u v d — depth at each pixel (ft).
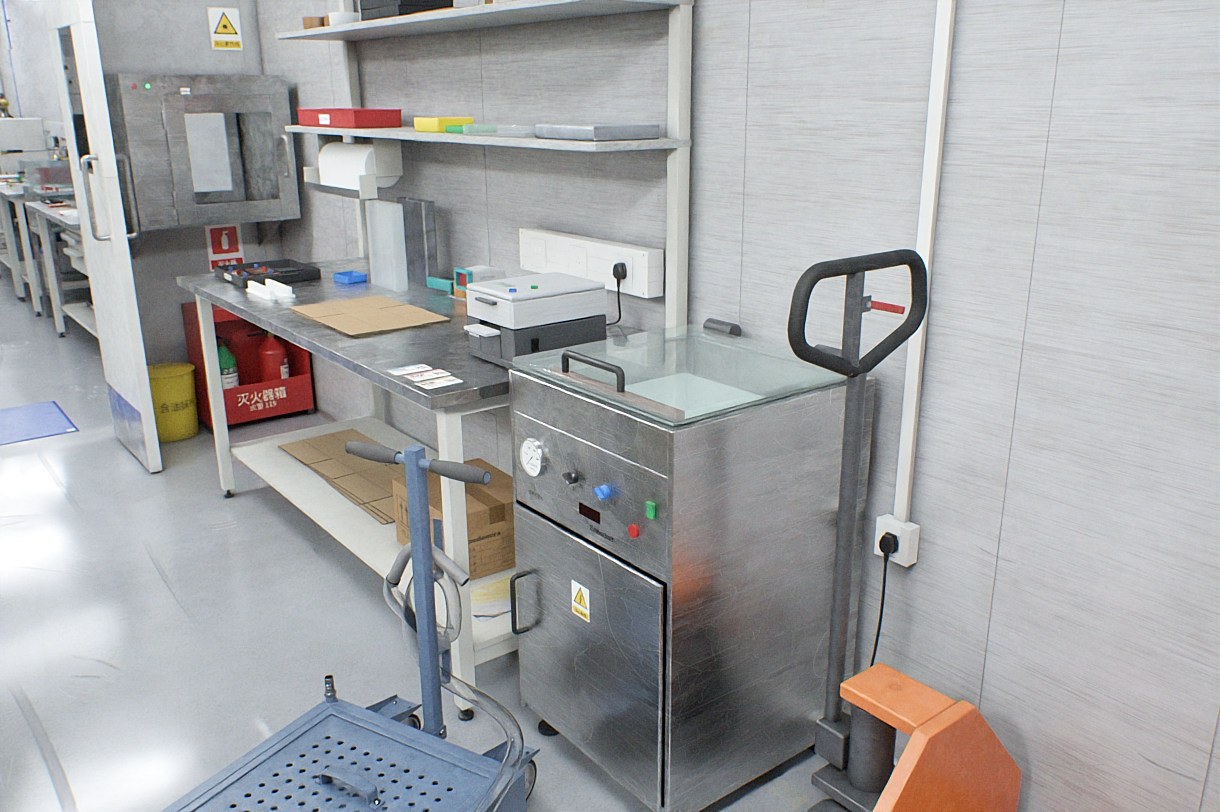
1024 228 5.869
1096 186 5.492
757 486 6.271
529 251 9.722
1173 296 5.281
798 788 7.193
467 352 8.158
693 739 6.467
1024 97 5.719
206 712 8.127
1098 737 6.113
